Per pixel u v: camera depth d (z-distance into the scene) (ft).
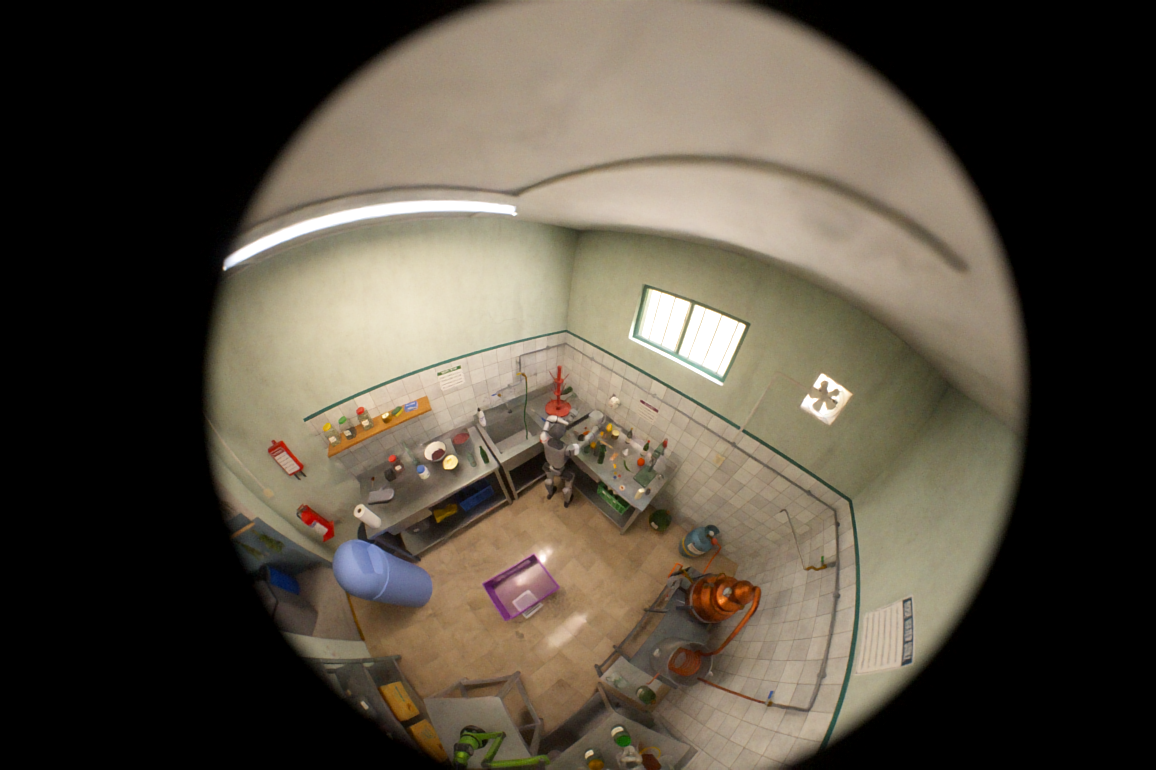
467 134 0.520
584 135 0.726
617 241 5.020
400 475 3.970
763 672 1.276
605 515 7.480
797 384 3.478
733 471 5.194
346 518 2.695
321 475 2.010
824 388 3.242
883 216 0.309
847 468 2.997
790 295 3.051
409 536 4.041
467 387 5.554
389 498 3.275
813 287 2.682
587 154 0.983
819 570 2.485
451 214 2.667
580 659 3.045
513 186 1.668
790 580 3.096
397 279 2.704
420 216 2.249
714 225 2.159
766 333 3.652
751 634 2.559
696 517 6.720
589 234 5.471
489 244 3.986
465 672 1.677
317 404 1.857
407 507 3.414
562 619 4.048
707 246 3.720
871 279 1.021
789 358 3.485
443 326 4.171
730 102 0.271
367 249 1.824
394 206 0.970
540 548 5.878
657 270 4.694
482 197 1.658
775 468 4.324
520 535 6.067
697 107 0.361
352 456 2.896
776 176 0.605
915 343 1.262
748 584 2.684
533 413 7.411
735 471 5.150
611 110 0.479
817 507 3.652
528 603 4.219
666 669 1.756
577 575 5.379
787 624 2.005
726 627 3.507
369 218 1.309
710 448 5.478
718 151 0.650
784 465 4.138
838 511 3.178
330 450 2.073
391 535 3.774
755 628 2.648
